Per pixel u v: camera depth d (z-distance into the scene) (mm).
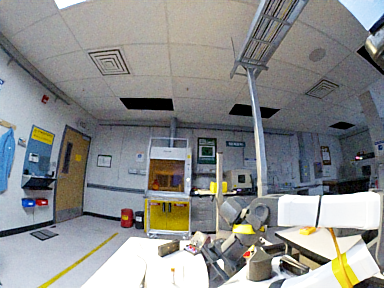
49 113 1836
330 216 165
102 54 1460
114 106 2882
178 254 615
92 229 2130
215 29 1262
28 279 403
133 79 2052
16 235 851
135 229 2613
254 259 420
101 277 330
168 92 2458
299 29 1092
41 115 1650
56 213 1885
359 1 71
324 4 730
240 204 313
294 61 1556
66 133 2345
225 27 1230
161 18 1121
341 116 2878
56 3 635
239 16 1089
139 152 3498
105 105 2810
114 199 3096
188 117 3518
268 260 402
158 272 444
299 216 203
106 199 3063
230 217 308
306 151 4087
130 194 3188
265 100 2605
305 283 152
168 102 2798
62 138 2230
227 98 2626
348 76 1534
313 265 577
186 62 1758
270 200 246
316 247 522
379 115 1479
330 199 175
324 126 3657
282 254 528
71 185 2466
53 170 1972
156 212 2574
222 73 1959
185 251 653
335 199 169
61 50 1219
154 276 413
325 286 123
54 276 658
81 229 1983
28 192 1324
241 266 263
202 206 2729
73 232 1760
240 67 1812
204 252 278
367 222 113
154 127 3686
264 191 976
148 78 2057
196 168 3387
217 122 3796
